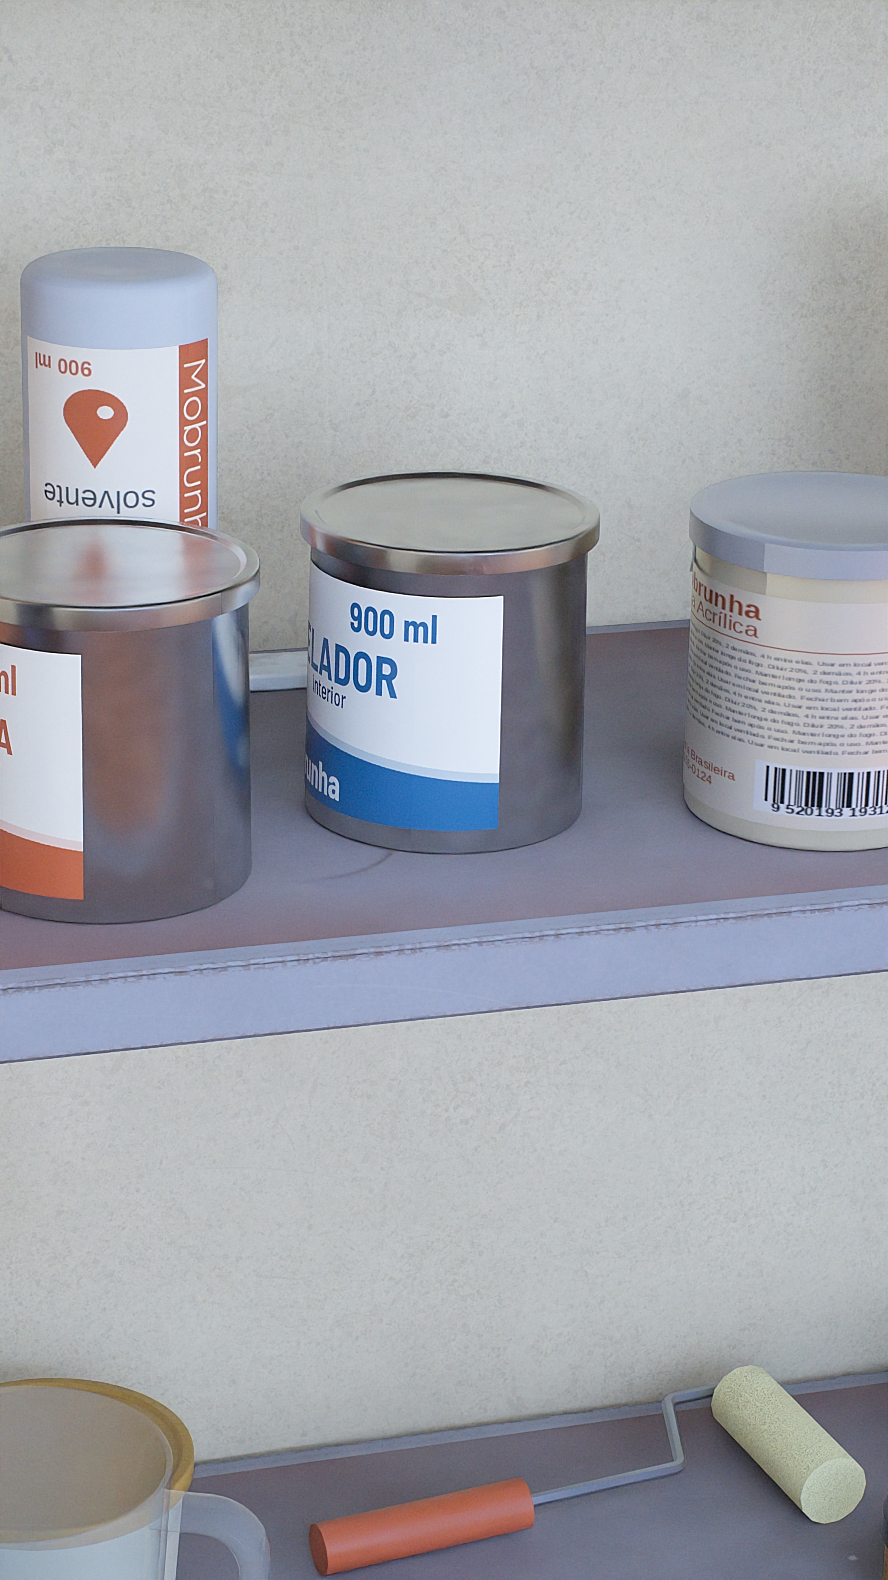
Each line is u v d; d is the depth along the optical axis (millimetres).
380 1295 1711
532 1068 1693
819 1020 1730
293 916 1288
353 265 1532
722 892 1319
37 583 1262
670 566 1624
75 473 1352
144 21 1471
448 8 1506
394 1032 1665
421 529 1335
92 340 1333
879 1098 1755
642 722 1492
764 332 1598
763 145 1568
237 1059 1646
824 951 1316
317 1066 1659
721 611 1346
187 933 1272
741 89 1556
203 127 1493
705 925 1298
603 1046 1700
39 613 1236
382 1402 1732
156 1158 1651
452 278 1547
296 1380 1713
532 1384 1753
